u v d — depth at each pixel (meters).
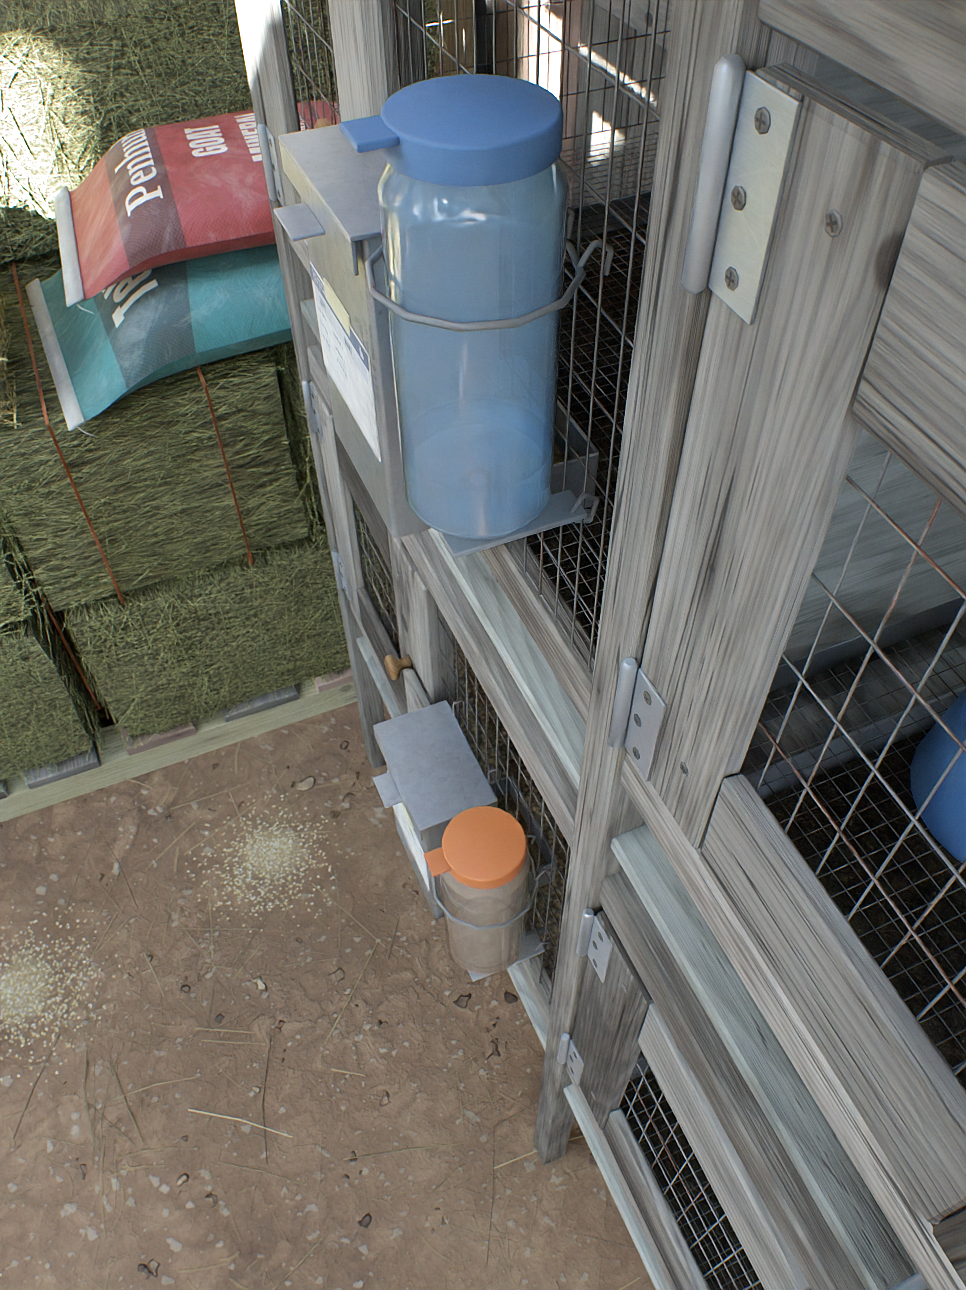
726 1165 0.675
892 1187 0.461
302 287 1.152
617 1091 0.916
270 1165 1.483
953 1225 0.410
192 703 1.857
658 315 0.398
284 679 1.913
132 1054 1.591
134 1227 1.428
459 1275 1.388
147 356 1.338
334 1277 1.387
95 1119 1.526
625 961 0.755
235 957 1.697
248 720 1.954
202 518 1.569
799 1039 0.508
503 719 0.877
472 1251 1.407
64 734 1.774
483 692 1.544
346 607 1.578
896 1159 0.442
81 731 1.803
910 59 0.252
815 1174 0.559
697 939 0.652
